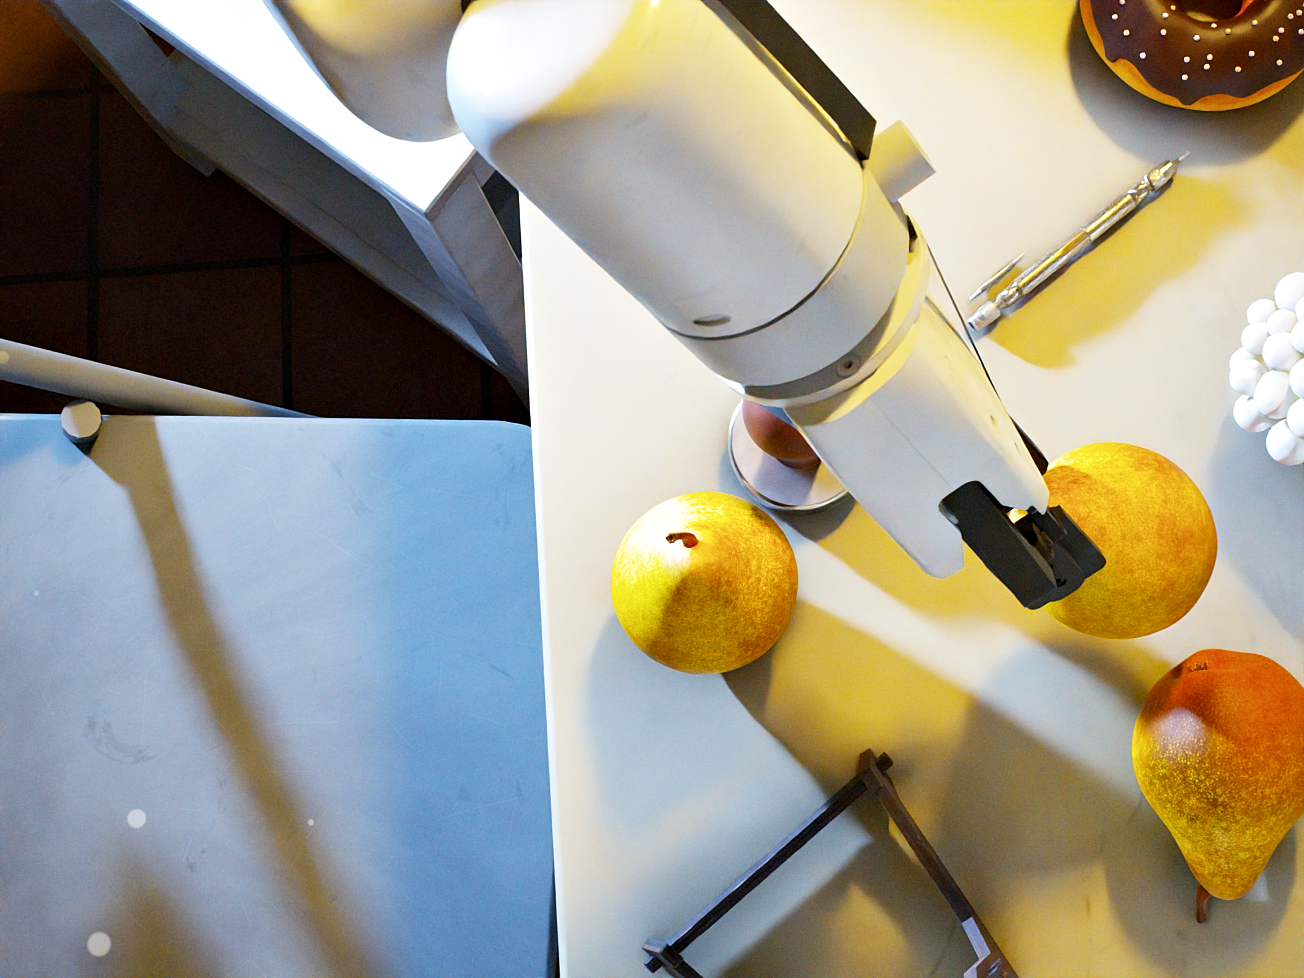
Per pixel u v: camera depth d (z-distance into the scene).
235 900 1.175
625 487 0.908
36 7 1.783
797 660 0.889
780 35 0.573
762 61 0.570
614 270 0.596
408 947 1.162
